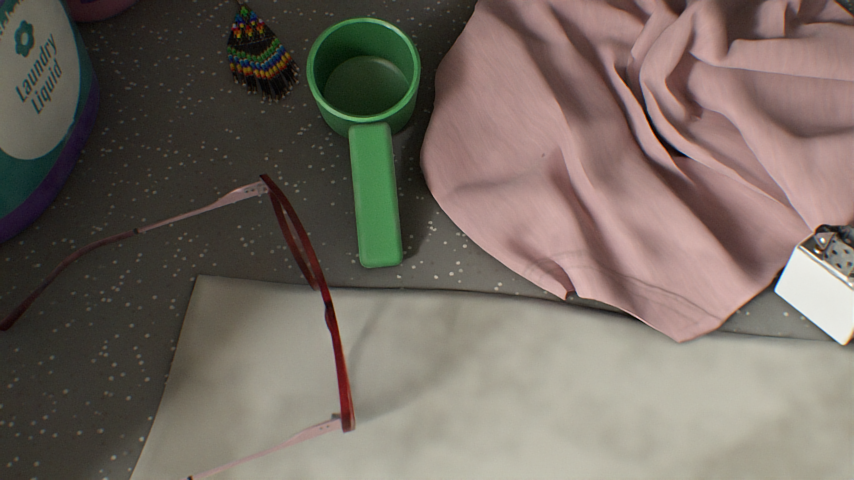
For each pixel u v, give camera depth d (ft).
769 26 1.687
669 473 1.317
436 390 1.393
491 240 1.508
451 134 1.623
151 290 1.502
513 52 1.604
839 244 1.329
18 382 1.414
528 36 1.634
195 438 1.354
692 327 1.435
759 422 1.356
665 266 1.478
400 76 1.688
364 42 1.644
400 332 1.447
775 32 1.674
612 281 1.444
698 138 1.583
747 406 1.370
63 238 1.562
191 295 1.496
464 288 1.496
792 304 1.460
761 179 1.552
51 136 1.541
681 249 1.481
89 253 1.544
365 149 1.530
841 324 1.399
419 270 1.516
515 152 1.601
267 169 1.638
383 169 1.524
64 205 1.601
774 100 1.617
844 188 1.476
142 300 1.492
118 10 1.842
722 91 1.601
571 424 1.360
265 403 1.385
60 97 1.551
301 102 1.726
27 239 1.562
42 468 1.337
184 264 1.529
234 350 1.434
